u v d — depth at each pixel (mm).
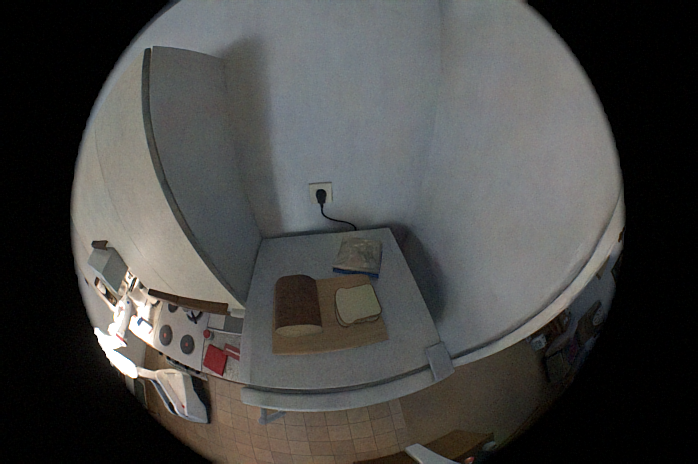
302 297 346
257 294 445
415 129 504
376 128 489
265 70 322
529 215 211
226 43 222
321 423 721
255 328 358
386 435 588
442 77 377
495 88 215
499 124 246
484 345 284
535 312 160
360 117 462
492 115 257
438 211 555
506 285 264
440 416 649
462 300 421
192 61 143
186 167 229
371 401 228
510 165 247
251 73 316
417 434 532
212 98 271
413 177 620
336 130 476
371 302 409
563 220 124
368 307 397
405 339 353
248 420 569
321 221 678
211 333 642
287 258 568
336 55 333
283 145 475
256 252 593
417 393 941
